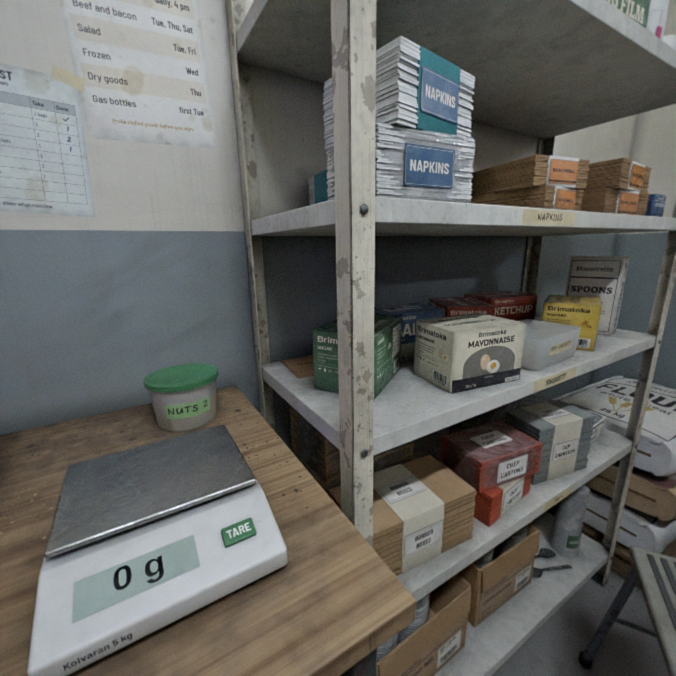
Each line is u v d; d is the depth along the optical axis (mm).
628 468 1090
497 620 981
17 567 343
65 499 347
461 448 795
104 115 584
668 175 1431
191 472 385
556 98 856
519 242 1241
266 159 735
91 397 660
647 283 1540
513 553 976
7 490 456
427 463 792
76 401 649
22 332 588
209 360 760
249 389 823
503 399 643
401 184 456
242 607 301
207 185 687
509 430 869
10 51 515
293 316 843
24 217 560
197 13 620
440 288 1083
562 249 1395
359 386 452
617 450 1034
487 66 696
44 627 253
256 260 761
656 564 791
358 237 405
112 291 642
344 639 274
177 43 614
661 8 707
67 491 358
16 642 277
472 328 629
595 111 945
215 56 649
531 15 544
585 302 883
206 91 652
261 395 813
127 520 318
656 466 1108
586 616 1111
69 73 551
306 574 330
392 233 750
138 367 691
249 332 794
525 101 870
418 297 1043
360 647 276
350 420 463
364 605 300
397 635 775
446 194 495
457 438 837
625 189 798
